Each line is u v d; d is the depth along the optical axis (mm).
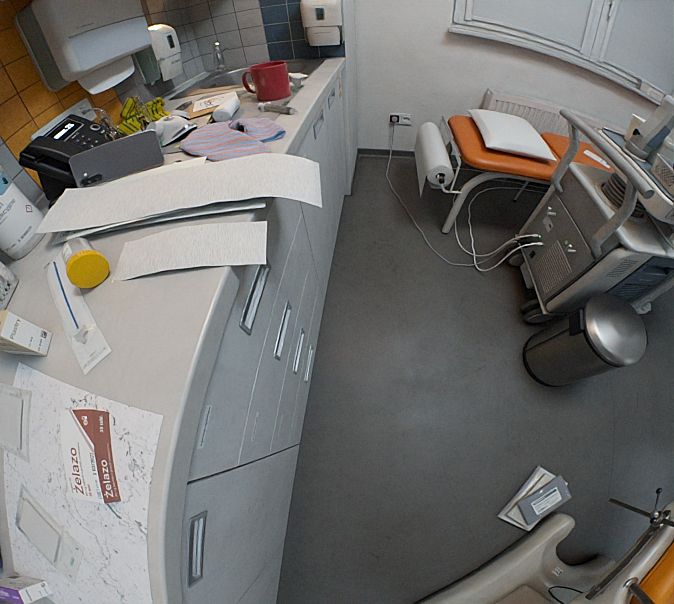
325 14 587
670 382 892
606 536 539
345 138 1244
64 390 219
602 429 856
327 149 852
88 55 284
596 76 847
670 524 178
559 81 1001
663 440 738
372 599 566
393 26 937
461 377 1047
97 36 262
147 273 285
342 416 996
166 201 326
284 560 689
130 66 466
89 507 154
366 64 1196
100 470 163
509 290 1239
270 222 452
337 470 890
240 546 345
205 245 298
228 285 293
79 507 151
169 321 260
